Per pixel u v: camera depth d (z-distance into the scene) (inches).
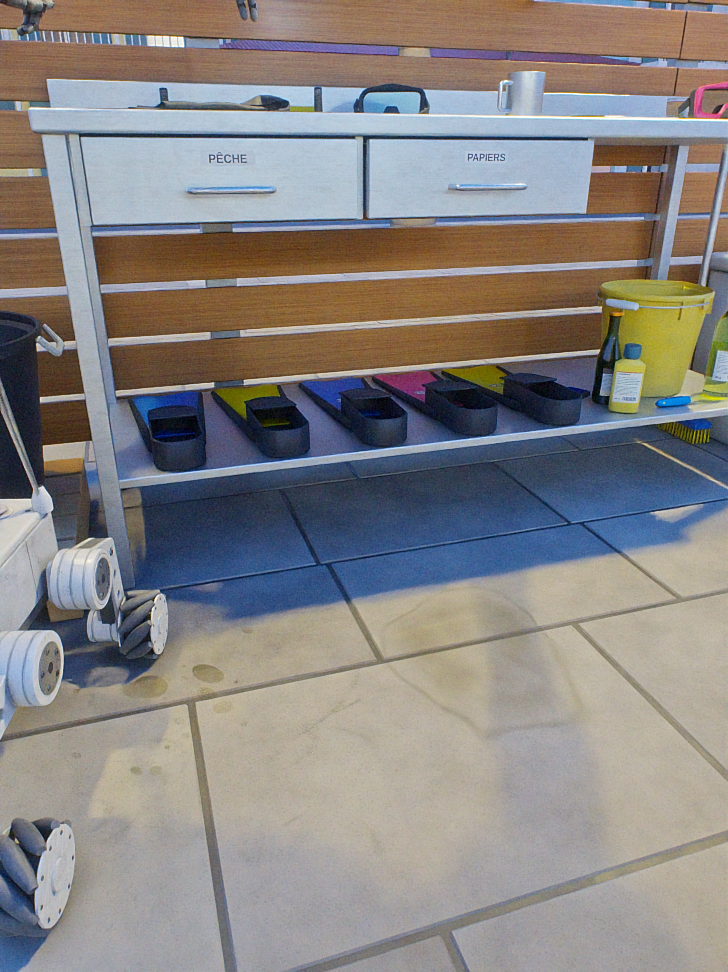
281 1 65.85
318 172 49.62
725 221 89.33
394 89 64.23
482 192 53.68
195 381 77.13
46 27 61.39
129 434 64.30
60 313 70.49
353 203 51.15
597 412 69.65
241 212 49.13
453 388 66.97
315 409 70.70
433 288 81.17
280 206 49.74
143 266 71.10
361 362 82.04
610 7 74.96
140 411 69.26
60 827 32.63
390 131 49.92
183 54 65.16
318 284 77.05
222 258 73.05
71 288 48.49
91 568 40.27
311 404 72.17
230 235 72.42
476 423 62.99
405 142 50.59
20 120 63.40
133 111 44.86
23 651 33.07
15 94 62.56
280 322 77.42
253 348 77.63
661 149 82.95
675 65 80.18
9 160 64.31
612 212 84.19
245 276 74.43
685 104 66.32
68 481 66.34
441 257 80.03
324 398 72.91
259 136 50.69
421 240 78.58
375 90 64.32
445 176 52.38
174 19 63.92
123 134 46.60
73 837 34.13
